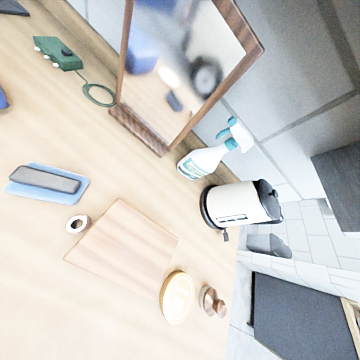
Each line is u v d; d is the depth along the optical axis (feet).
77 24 1.203
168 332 0.882
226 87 0.758
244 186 1.132
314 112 0.995
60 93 1.026
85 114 1.083
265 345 3.837
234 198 1.161
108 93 1.294
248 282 5.230
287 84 0.943
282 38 0.804
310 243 5.069
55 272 0.688
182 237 1.204
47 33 1.143
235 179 1.805
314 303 3.663
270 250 5.017
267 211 0.972
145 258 0.735
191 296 0.977
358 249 4.099
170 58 0.768
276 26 0.782
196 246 1.258
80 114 1.059
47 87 0.986
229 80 0.727
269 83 0.981
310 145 1.164
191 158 1.228
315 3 0.679
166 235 0.856
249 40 0.588
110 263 0.637
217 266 1.319
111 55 1.279
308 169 1.329
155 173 1.282
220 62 0.684
